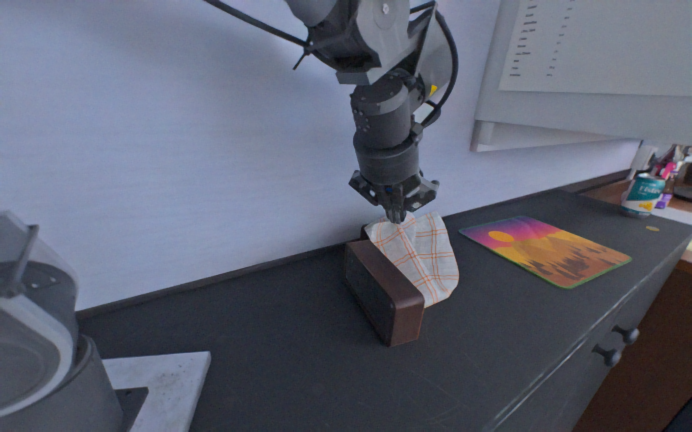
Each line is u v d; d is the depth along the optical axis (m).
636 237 0.680
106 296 0.368
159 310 0.377
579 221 0.754
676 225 0.767
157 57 0.308
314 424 0.259
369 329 0.368
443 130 0.594
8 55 0.253
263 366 0.310
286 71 0.384
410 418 0.269
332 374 0.306
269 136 0.404
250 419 0.260
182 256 0.401
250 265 0.466
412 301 0.321
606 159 1.199
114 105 0.304
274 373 0.303
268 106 0.388
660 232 0.716
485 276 0.493
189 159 0.361
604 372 0.882
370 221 0.577
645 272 0.535
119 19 0.282
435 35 0.274
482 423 0.269
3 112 0.264
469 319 0.395
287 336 0.350
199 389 0.276
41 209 0.303
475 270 0.509
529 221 0.727
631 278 0.514
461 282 0.473
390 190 0.385
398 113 0.273
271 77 0.377
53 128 0.285
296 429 0.255
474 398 0.291
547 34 0.490
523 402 0.319
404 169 0.321
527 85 0.529
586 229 0.707
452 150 0.633
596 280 0.501
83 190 0.316
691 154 1.557
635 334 0.507
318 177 0.473
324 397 0.283
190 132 0.350
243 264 0.458
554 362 0.337
